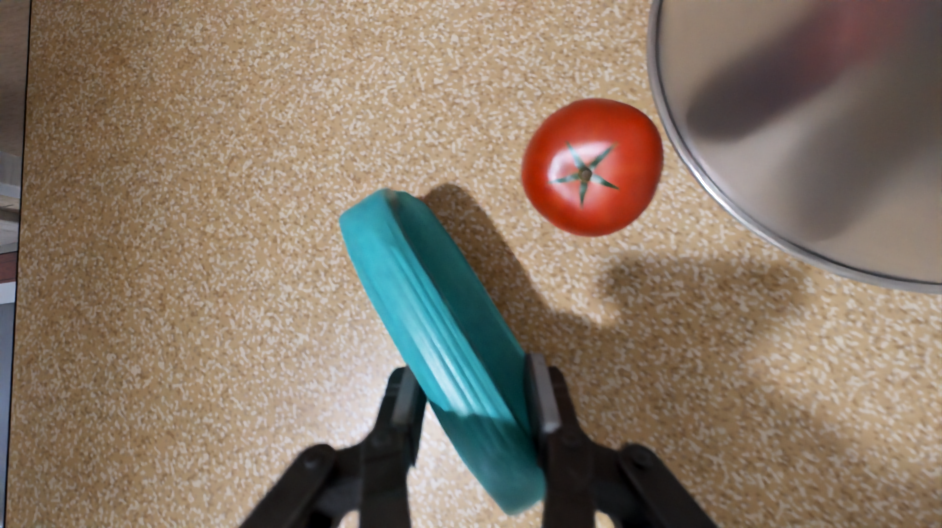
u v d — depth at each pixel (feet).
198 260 0.758
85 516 0.717
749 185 0.565
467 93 0.727
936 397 0.560
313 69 0.781
